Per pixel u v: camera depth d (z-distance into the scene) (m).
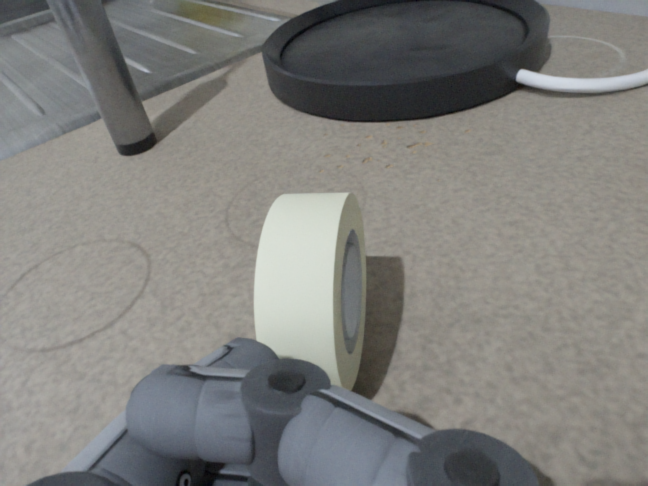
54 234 0.233
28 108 0.379
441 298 0.167
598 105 0.249
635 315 0.151
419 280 0.175
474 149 0.235
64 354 0.173
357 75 0.283
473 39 0.299
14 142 0.313
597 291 0.160
